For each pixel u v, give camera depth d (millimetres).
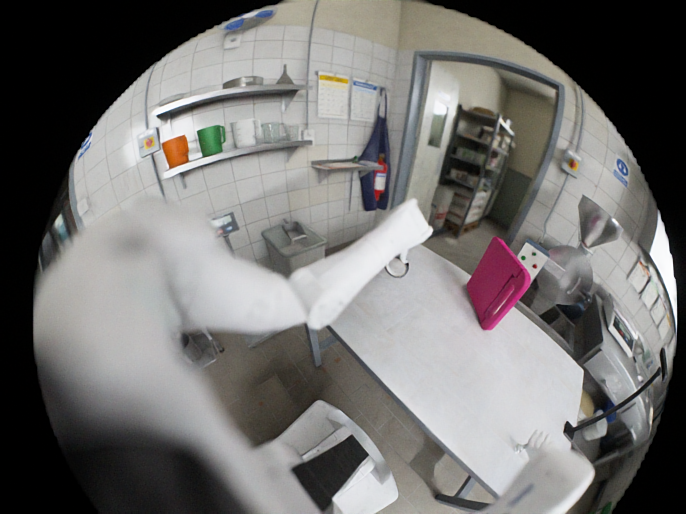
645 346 440
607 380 529
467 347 639
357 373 1333
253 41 355
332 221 1895
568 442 391
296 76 747
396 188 1810
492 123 1717
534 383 550
